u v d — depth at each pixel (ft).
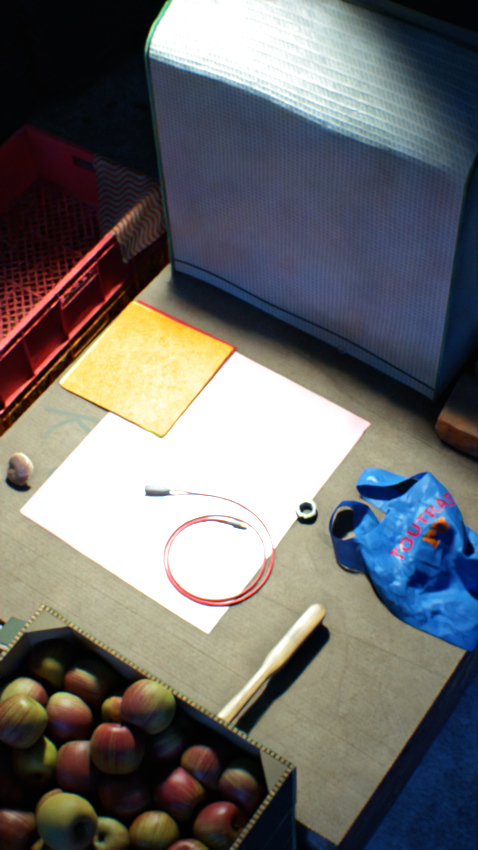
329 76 5.742
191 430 6.851
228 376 7.072
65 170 8.400
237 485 6.615
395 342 6.749
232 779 4.535
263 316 7.345
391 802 7.144
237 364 7.123
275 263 6.938
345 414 6.874
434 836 7.194
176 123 6.473
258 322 7.318
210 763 4.578
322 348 7.175
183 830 4.750
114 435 6.851
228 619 6.133
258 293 7.252
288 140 6.025
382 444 6.743
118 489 6.629
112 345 7.232
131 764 4.533
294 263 6.829
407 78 5.598
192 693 5.895
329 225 6.312
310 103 5.774
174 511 6.532
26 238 8.308
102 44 11.786
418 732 6.397
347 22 5.744
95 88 11.686
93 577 6.310
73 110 11.492
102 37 11.730
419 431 6.785
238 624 6.114
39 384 7.718
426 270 6.104
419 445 6.728
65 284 7.359
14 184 8.476
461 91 5.491
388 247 6.145
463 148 5.441
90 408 6.979
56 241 8.274
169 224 7.244
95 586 6.278
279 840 5.079
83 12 11.257
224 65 5.979
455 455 6.677
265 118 6.031
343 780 5.591
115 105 11.497
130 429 6.873
